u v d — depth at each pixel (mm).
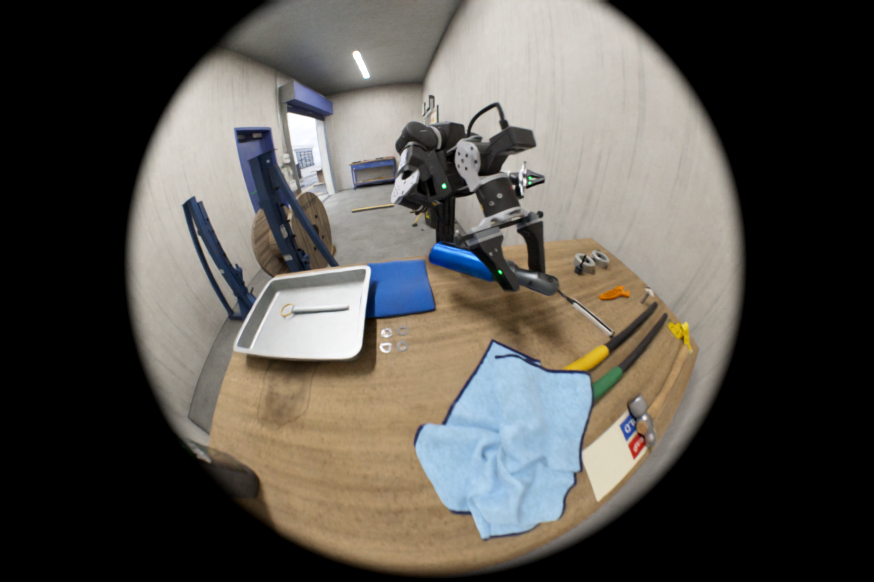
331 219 3171
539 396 182
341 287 377
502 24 535
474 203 2029
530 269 262
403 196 360
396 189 392
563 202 777
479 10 592
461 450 137
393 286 374
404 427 170
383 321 312
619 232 482
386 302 333
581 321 284
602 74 263
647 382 137
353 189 5350
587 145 523
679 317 216
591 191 585
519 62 653
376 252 2127
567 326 280
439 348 269
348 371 230
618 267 418
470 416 166
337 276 373
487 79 1066
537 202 988
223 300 993
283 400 167
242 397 141
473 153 211
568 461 97
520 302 340
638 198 364
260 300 288
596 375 190
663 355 156
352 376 224
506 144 166
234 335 997
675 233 236
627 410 120
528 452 118
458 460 131
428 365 245
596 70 275
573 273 406
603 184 511
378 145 4925
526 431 135
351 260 2001
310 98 2320
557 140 687
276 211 809
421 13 919
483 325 302
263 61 804
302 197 1394
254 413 130
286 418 146
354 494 86
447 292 371
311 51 1209
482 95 1241
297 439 127
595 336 250
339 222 3002
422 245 2234
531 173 610
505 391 186
